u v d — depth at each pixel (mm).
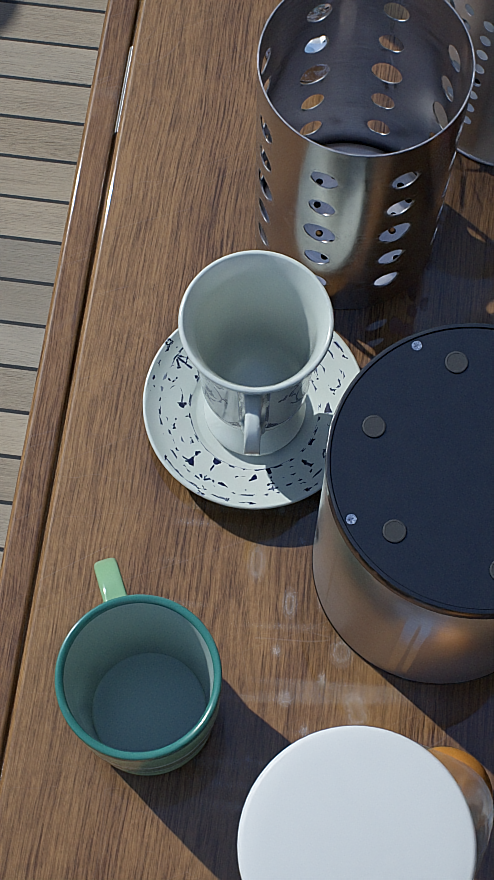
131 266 1052
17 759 945
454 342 828
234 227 1061
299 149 870
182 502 998
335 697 958
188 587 980
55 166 1888
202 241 1058
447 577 786
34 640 968
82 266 1082
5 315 1824
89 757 945
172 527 992
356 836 694
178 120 1088
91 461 1007
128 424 1015
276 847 693
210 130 1086
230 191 1070
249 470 994
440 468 805
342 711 955
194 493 1000
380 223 929
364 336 1035
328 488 801
